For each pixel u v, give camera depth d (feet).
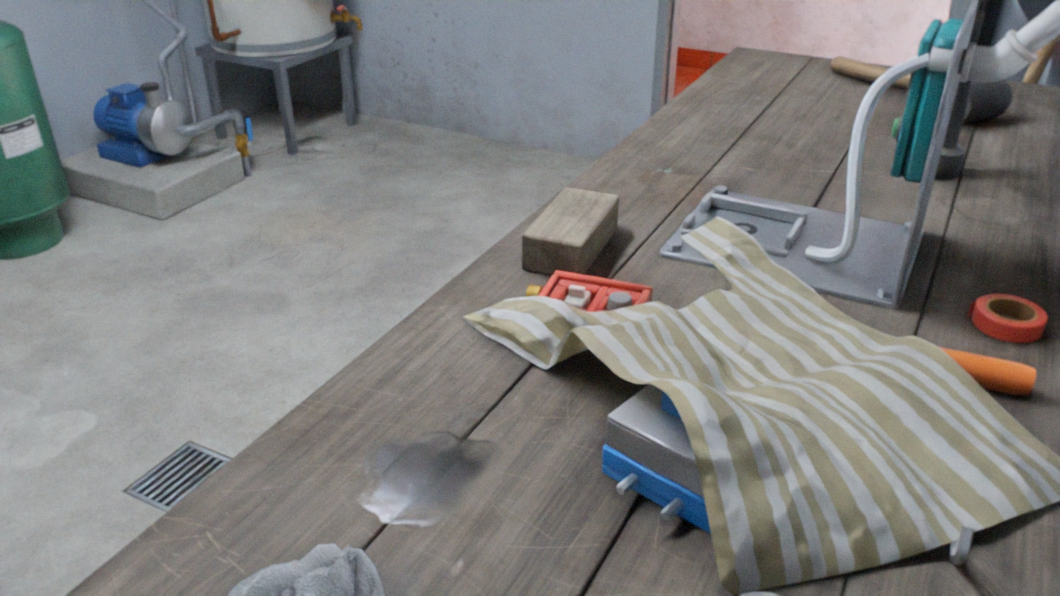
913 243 2.987
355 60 13.163
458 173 11.589
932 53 2.824
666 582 1.976
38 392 7.517
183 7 12.076
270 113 13.652
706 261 3.227
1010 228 3.496
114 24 11.204
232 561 2.032
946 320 2.913
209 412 7.276
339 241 9.920
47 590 5.694
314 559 1.876
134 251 9.728
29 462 6.753
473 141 12.591
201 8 12.349
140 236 10.042
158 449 6.879
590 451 2.357
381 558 2.038
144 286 9.064
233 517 2.152
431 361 2.719
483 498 2.206
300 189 11.160
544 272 3.178
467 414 2.493
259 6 11.243
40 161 9.236
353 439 2.402
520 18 11.570
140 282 9.136
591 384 2.615
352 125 13.149
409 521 2.137
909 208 3.659
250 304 8.751
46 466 6.714
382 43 12.790
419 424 2.457
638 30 10.892
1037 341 2.804
